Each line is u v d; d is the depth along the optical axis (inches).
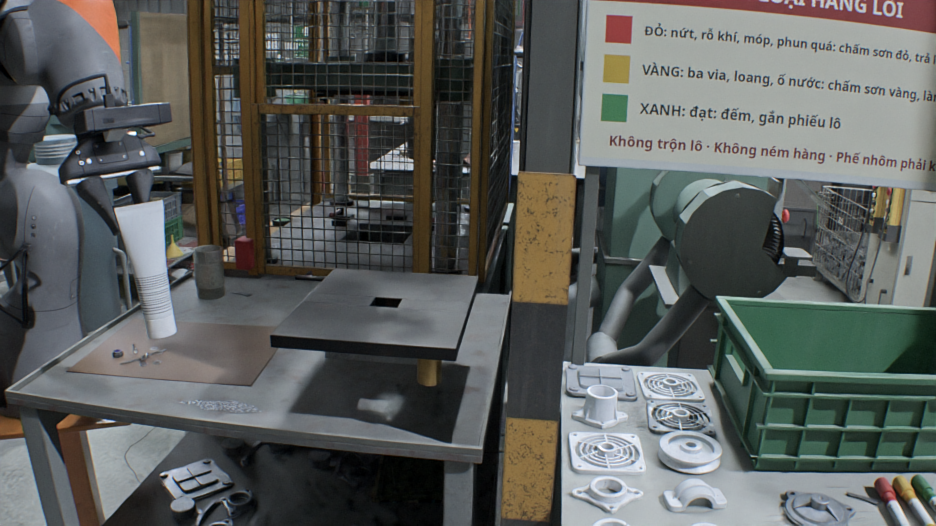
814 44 42.75
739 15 42.91
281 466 57.25
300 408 39.41
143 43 138.71
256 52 57.51
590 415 43.26
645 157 46.19
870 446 36.84
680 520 33.89
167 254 162.34
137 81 137.09
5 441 93.33
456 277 45.61
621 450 39.84
